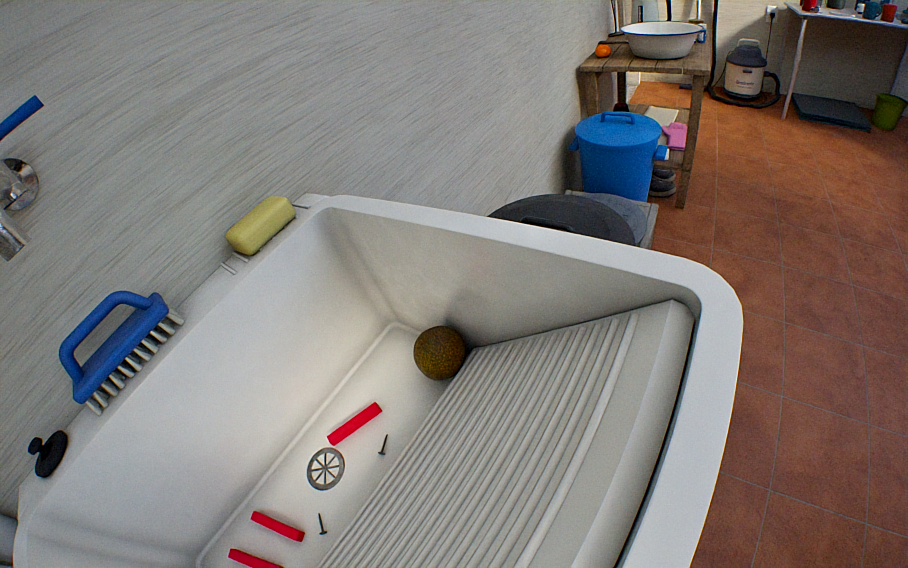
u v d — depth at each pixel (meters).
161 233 0.355
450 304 0.430
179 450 0.342
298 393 0.478
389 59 0.552
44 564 0.181
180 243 0.377
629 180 1.149
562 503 0.166
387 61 0.550
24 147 0.215
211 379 0.365
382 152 0.604
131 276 0.336
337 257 0.477
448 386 0.449
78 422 0.283
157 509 0.324
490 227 0.304
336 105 0.501
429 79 0.642
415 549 0.228
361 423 0.476
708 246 1.211
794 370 0.779
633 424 0.169
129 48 0.265
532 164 1.122
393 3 0.517
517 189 1.075
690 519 0.117
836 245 0.975
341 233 0.463
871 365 0.664
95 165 0.277
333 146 0.520
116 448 0.280
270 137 0.435
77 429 0.275
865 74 1.362
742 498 0.632
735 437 0.740
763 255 1.087
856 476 0.520
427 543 0.220
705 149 1.658
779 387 0.770
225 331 0.368
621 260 0.234
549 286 0.292
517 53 0.876
